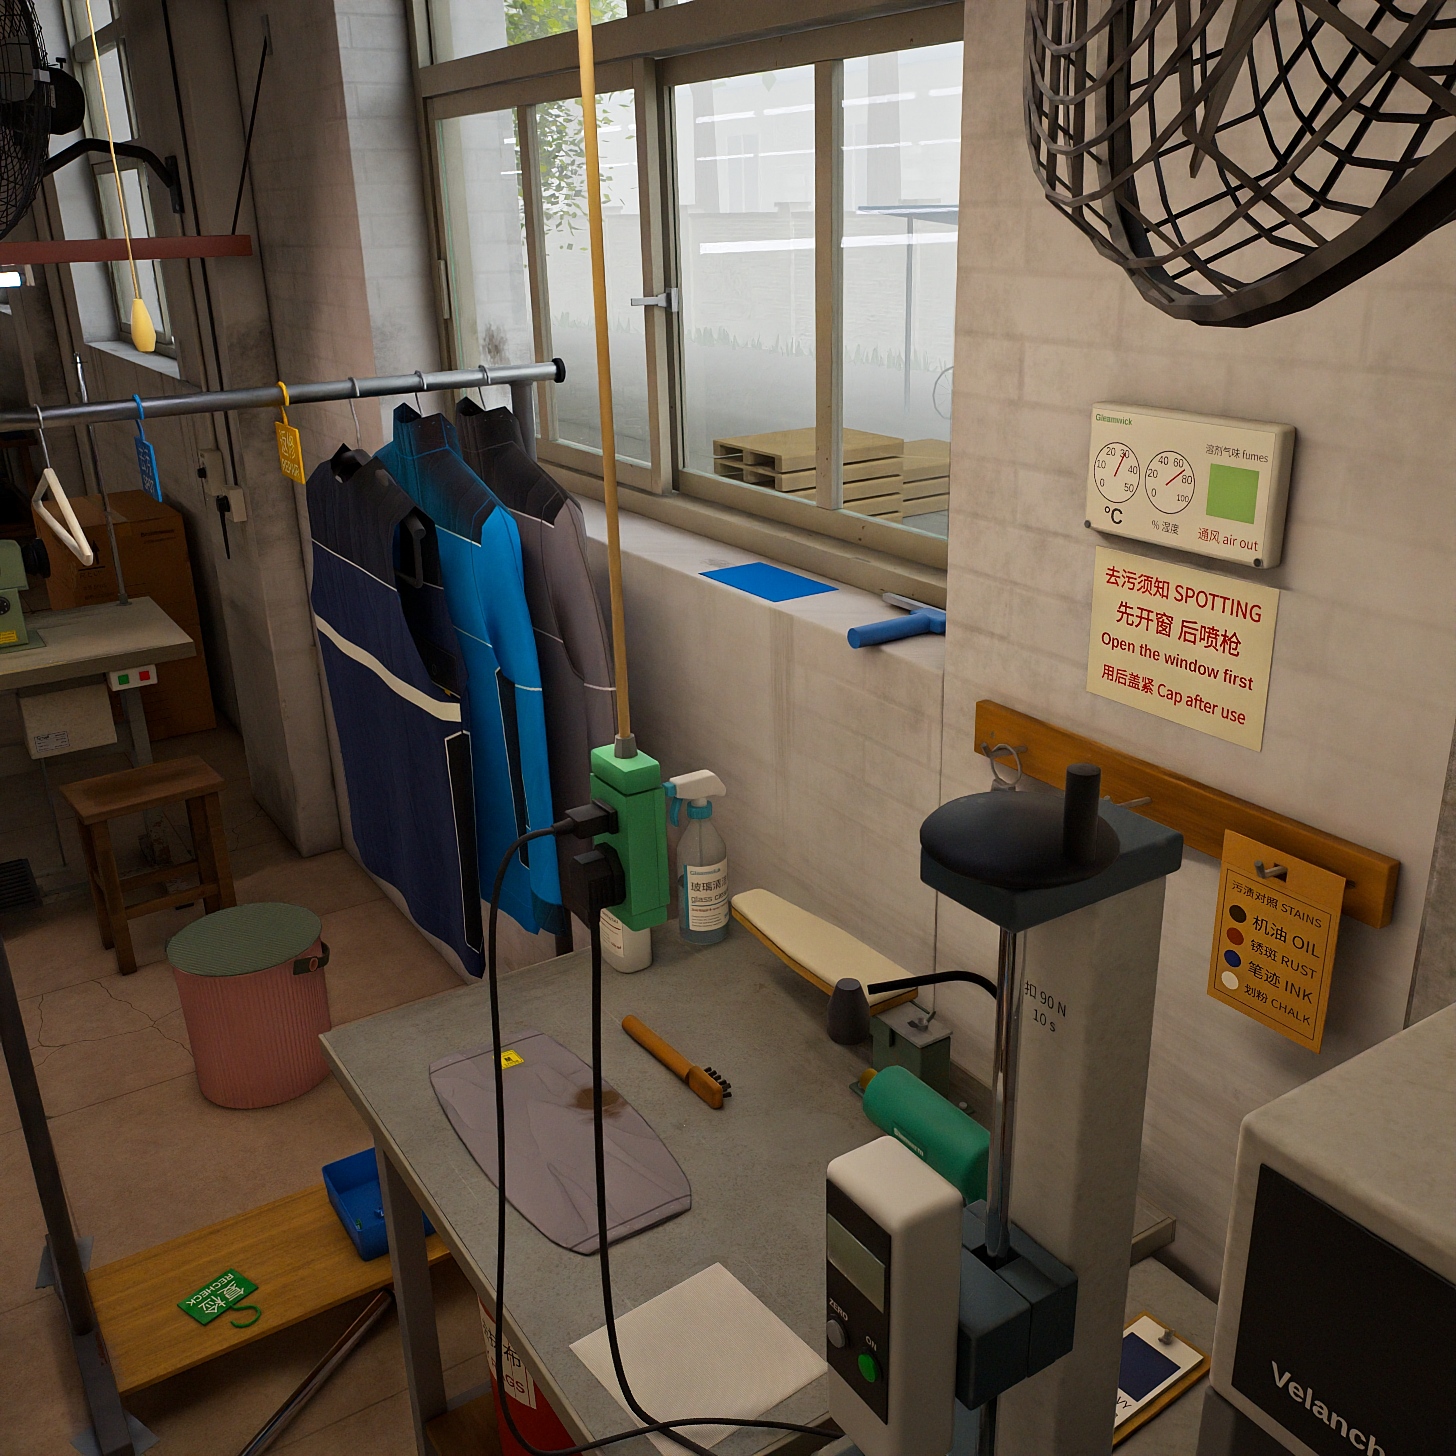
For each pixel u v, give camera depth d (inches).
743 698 78.25
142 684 139.05
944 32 64.97
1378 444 42.79
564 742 81.38
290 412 142.68
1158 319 48.75
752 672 76.83
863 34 69.65
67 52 227.84
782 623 73.22
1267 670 47.96
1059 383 53.28
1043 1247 35.21
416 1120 62.38
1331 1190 21.59
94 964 138.70
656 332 90.13
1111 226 22.51
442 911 82.72
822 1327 50.35
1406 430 41.93
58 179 232.23
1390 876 45.05
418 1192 58.42
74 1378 89.24
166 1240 101.06
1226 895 49.34
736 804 81.51
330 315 125.23
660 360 90.87
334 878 155.32
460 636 79.37
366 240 114.91
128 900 151.52
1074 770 28.60
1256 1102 52.61
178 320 155.67
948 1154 48.71
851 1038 55.26
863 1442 33.69
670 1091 63.96
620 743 38.36
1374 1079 23.69
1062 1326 34.30
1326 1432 22.63
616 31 85.66
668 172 87.62
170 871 143.46
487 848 84.60
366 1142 111.14
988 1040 65.85
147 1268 90.59
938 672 63.19
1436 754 43.36
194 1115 115.02
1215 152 13.42
